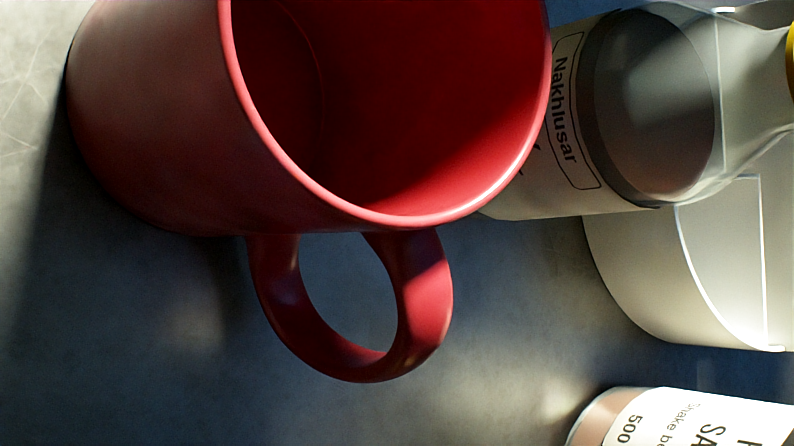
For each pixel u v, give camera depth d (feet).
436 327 0.663
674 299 1.086
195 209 0.697
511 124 0.678
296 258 0.838
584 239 1.140
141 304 0.811
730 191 1.155
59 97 0.776
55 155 0.772
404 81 0.809
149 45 0.608
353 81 0.875
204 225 0.740
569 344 1.118
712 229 1.179
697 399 1.032
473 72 0.733
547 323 1.097
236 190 0.610
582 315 1.133
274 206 0.603
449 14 0.744
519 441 1.064
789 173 1.135
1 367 0.738
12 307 0.746
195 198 0.672
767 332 1.166
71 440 0.769
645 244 1.070
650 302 1.121
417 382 0.983
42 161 0.766
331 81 0.906
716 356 1.290
